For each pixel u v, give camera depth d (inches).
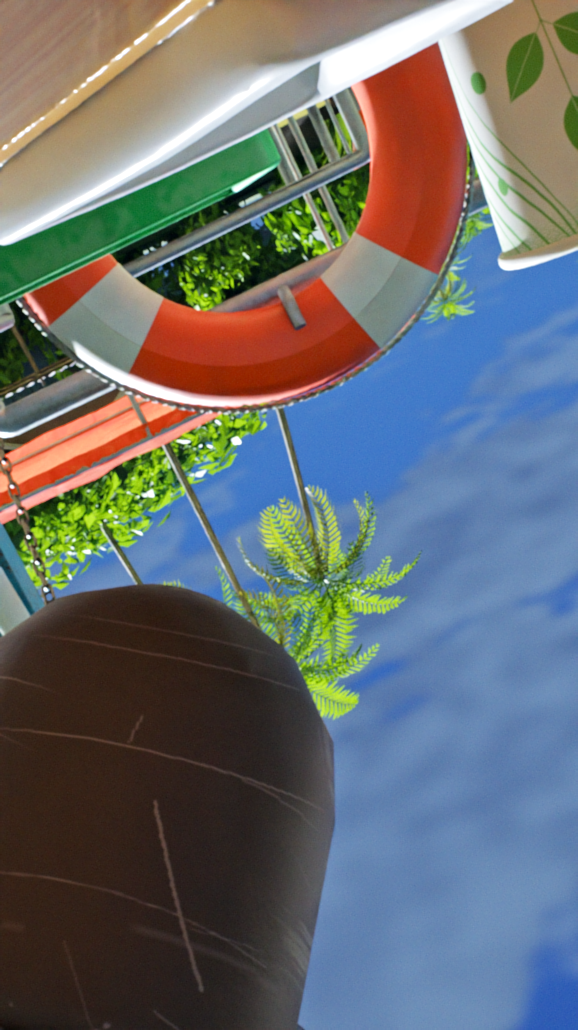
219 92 7.59
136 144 8.47
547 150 15.69
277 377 73.32
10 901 3.05
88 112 8.87
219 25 7.42
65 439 273.34
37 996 2.96
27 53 8.70
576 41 15.32
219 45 7.45
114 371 73.45
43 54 8.52
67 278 71.54
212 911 3.12
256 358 72.91
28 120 8.88
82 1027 2.96
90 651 3.34
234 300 76.68
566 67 15.39
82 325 72.21
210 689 3.32
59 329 72.80
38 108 8.73
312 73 11.88
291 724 3.43
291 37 7.10
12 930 3.02
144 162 8.54
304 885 3.36
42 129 9.25
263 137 17.85
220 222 145.31
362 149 144.28
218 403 74.58
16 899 3.05
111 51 7.82
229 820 3.21
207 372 73.01
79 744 3.20
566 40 15.34
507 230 16.59
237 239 1723.84
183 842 3.14
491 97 15.93
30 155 9.68
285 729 3.40
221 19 7.40
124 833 3.11
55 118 9.00
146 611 3.46
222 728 3.28
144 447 220.76
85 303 71.82
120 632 3.38
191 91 7.80
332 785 3.60
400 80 69.92
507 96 15.77
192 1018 3.04
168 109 8.06
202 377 73.12
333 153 194.93
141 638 3.36
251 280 1936.20
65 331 72.73
